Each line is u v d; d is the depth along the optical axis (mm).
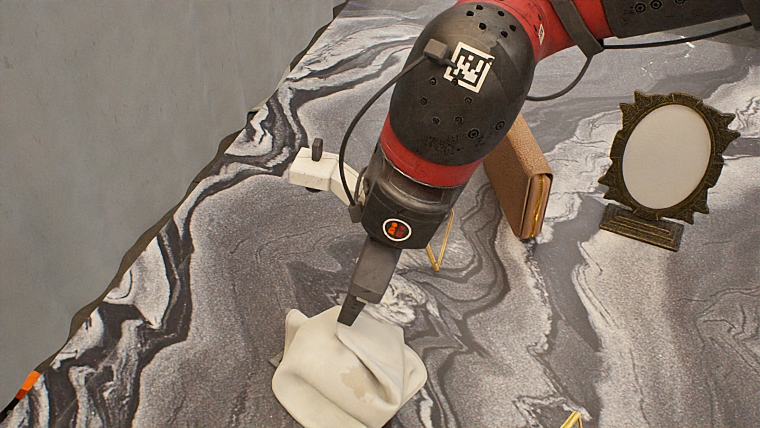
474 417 779
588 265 943
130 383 803
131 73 850
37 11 695
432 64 534
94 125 819
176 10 901
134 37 840
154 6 869
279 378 768
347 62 1287
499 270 934
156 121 920
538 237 978
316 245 960
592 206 1025
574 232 987
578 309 890
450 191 596
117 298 889
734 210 1024
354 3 1445
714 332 868
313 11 1327
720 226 1000
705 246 972
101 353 831
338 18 1400
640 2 586
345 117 1168
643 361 836
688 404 796
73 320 2015
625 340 857
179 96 964
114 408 780
